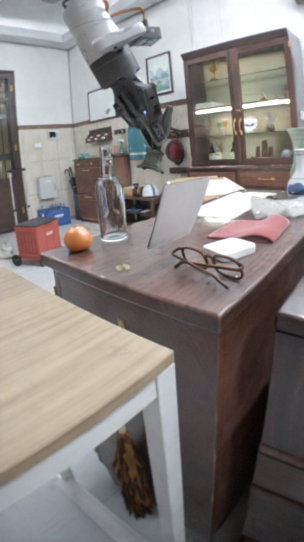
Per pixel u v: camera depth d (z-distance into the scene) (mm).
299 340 344
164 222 489
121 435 492
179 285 432
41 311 381
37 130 4488
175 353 418
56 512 455
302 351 343
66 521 434
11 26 3747
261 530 427
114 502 654
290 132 988
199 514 459
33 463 164
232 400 423
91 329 335
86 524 431
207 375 383
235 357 412
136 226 806
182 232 546
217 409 382
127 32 409
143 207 3942
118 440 494
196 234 685
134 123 523
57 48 4625
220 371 375
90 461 811
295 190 851
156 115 474
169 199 467
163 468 295
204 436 407
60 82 4729
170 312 389
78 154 4630
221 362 374
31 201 4475
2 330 332
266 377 541
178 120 3536
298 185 844
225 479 458
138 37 481
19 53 4143
